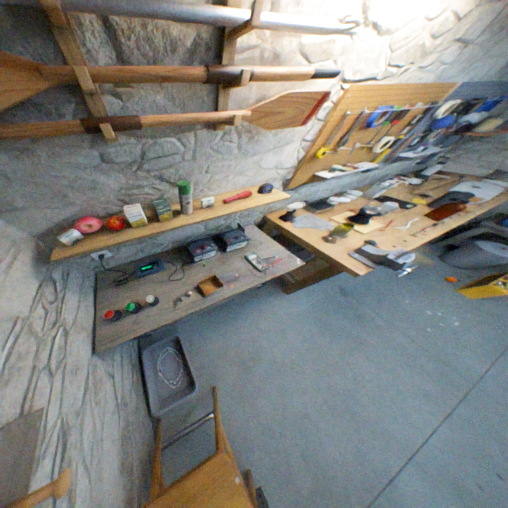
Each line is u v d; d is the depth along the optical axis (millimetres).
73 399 494
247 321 1273
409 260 710
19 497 289
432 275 1518
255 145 668
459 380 955
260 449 797
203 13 303
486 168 1569
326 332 1186
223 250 1070
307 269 1414
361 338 1146
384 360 1044
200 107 478
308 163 877
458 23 572
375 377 983
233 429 851
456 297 1344
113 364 772
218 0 331
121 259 985
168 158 569
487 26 628
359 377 986
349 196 1334
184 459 785
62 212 583
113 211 666
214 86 449
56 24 267
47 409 413
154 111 443
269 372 1024
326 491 704
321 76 480
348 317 1261
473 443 782
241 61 426
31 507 261
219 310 1352
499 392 910
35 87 295
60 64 321
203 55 389
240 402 927
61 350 527
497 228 1425
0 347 373
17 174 441
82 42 310
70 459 415
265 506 640
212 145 593
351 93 614
